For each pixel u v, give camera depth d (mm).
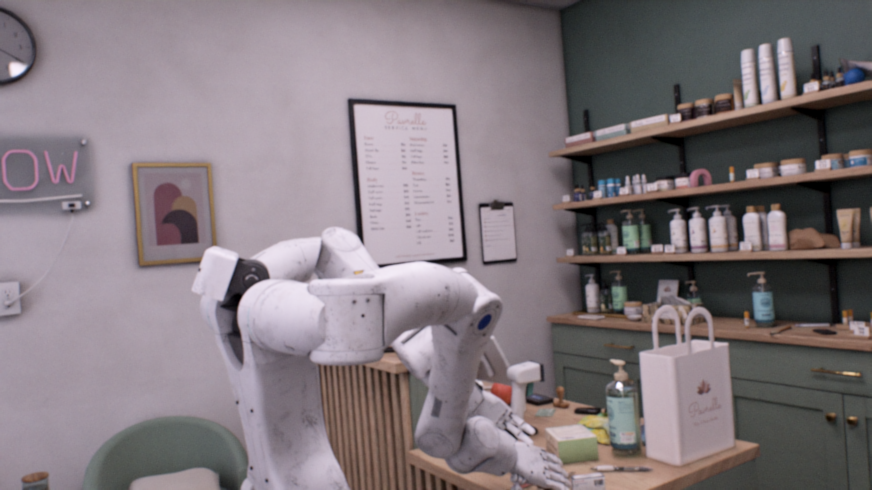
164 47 2657
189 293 2671
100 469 2277
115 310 2521
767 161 2844
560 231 3770
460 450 1213
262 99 2867
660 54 3274
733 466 1538
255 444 999
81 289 2462
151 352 2584
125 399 2527
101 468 2284
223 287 949
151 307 2591
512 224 3569
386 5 3220
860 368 2263
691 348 1667
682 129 2923
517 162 3621
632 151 3460
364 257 1396
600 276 3704
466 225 3421
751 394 2615
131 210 2567
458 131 3418
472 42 3491
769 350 2541
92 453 2457
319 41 3022
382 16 3205
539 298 3665
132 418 2537
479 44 3516
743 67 2693
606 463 1550
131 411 2536
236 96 2807
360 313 809
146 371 2571
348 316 804
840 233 2419
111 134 2539
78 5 2494
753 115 2666
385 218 3156
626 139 3163
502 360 1912
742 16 2897
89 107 2502
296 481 966
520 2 3669
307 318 806
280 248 1307
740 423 2671
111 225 2526
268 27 2895
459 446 1192
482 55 3523
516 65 3647
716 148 3047
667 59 3242
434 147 3322
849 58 2538
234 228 2779
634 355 3106
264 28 2885
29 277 2373
